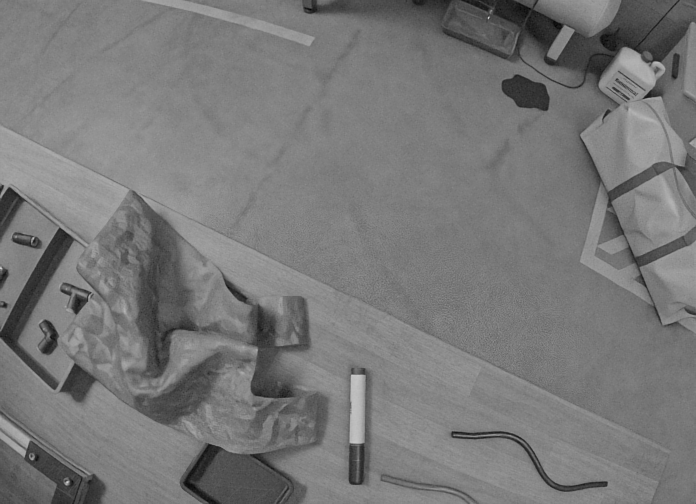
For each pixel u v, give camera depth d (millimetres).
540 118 1594
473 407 529
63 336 508
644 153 1257
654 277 1333
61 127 1638
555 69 1644
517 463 512
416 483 507
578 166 1551
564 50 1668
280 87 1636
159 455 525
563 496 499
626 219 1412
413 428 526
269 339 536
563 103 1609
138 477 519
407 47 1666
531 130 1583
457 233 1505
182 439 529
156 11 1750
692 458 1304
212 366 496
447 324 1445
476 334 1436
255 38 1691
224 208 1541
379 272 1484
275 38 1688
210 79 1654
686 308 1288
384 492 511
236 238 1519
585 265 1473
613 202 1462
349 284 1479
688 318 1417
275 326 532
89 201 596
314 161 1569
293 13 1715
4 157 619
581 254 1481
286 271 569
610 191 1459
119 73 1681
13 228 588
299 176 1559
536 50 1665
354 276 1483
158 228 549
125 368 471
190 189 1559
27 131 1645
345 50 1667
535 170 1549
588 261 1474
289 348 549
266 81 1644
